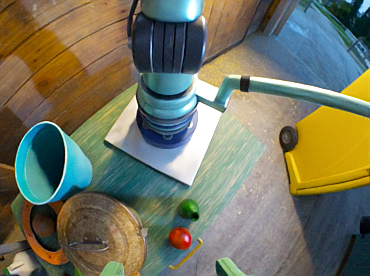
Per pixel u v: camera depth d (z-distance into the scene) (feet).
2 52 0.502
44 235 0.622
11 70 0.706
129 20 0.403
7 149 1.023
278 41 6.407
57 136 0.898
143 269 0.852
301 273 2.072
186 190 1.224
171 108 0.833
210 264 2.232
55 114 1.664
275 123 3.934
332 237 2.571
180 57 0.420
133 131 1.317
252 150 1.478
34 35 0.745
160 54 0.405
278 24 5.880
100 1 1.102
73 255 0.495
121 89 2.677
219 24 3.026
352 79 8.369
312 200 3.096
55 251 0.693
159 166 1.230
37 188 0.664
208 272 2.138
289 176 3.317
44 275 0.906
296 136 3.095
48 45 0.973
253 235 2.598
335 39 15.037
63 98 1.645
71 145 0.789
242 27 4.121
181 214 1.043
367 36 48.322
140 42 0.370
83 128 1.282
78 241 0.538
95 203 0.686
